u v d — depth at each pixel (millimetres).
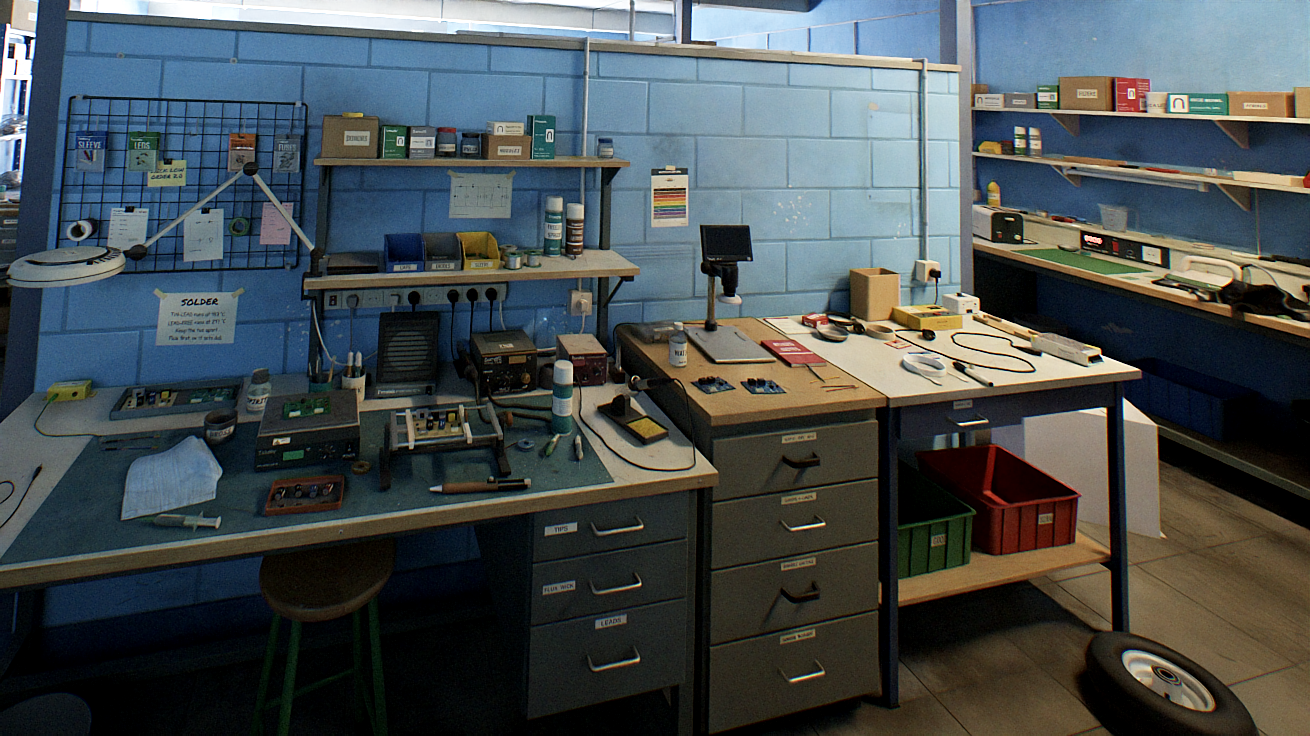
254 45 1879
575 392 1793
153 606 1729
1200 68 3226
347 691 1661
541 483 1367
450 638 1834
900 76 2507
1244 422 2837
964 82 2605
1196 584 2160
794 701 1567
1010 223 3647
